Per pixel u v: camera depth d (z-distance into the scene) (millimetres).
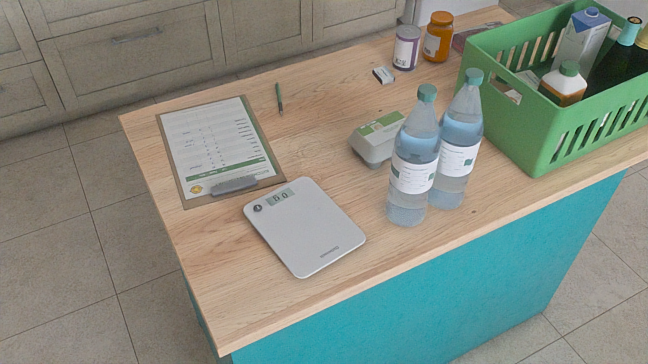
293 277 1056
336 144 1310
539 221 1435
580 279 2125
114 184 2430
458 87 1350
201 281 1047
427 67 1526
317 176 1238
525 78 1417
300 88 1455
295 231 1109
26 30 2272
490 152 1298
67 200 2364
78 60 2470
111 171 2484
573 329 1981
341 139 1322
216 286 1040
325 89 1453
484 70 1246
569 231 1596
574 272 2147
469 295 1550
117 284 2084
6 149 2571
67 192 2395
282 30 2890
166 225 1138
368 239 1120
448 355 1833
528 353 1916
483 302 1647
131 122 1354
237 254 1091
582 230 1645
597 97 1130
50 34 2329
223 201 1184
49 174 2466
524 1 3561
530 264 1623
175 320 1985
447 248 1129
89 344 1918
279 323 997
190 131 1328
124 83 2651
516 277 1640
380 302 1294
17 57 2327
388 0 3100
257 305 1014
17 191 2395
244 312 1004
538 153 1191
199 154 1275
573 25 1348
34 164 2507
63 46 2389
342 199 1192
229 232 1128
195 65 2770
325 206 1155
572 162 1279
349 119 1372
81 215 2309
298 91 1446
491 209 1179
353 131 1248
